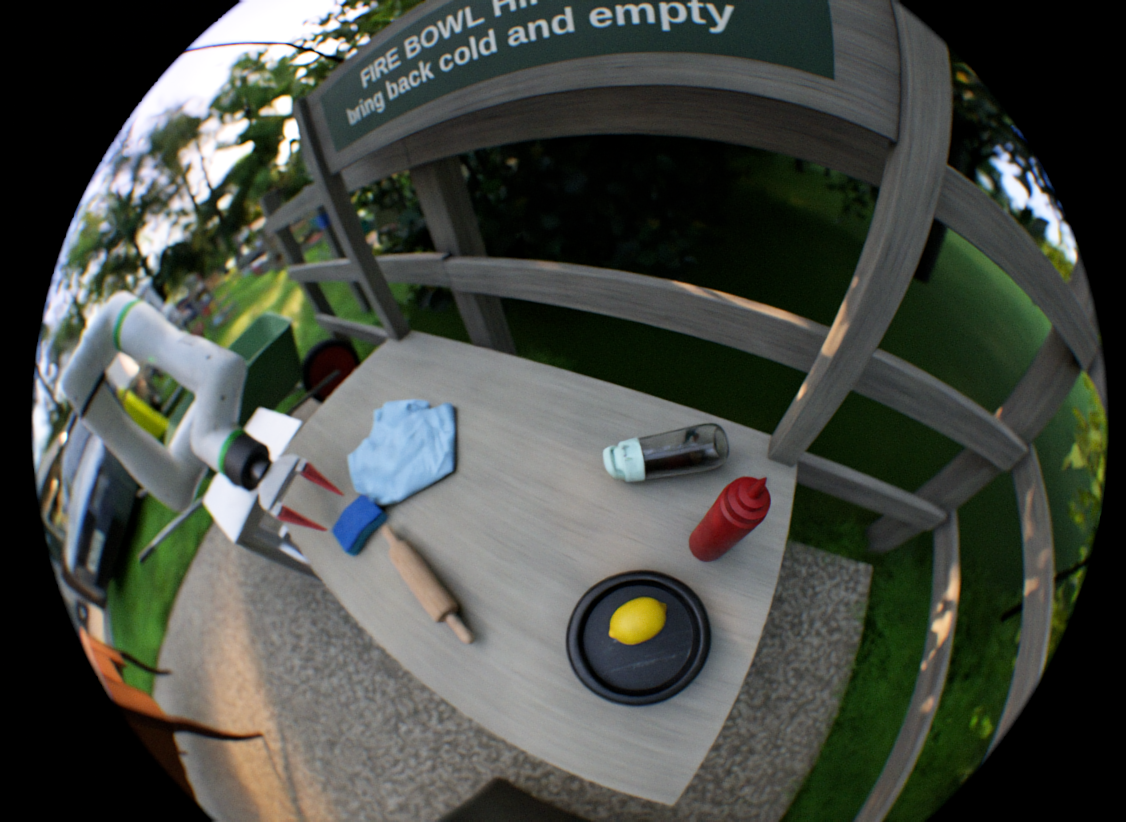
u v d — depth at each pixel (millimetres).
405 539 465
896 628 521
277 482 411
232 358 358
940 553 432
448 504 500
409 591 411
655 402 586
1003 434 220
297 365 1020
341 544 435
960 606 445
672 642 321
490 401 632
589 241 1926
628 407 586
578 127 338
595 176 1106
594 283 562
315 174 418
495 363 703
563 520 466
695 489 472
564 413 593
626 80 192
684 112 264
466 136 403
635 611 311
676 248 1293
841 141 185
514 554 440
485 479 523
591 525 457
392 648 353
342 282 2687
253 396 849
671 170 936
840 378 310
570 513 472
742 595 362
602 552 430
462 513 488
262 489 388
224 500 558
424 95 258
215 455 341
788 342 449
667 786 209
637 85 194
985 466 300
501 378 670
